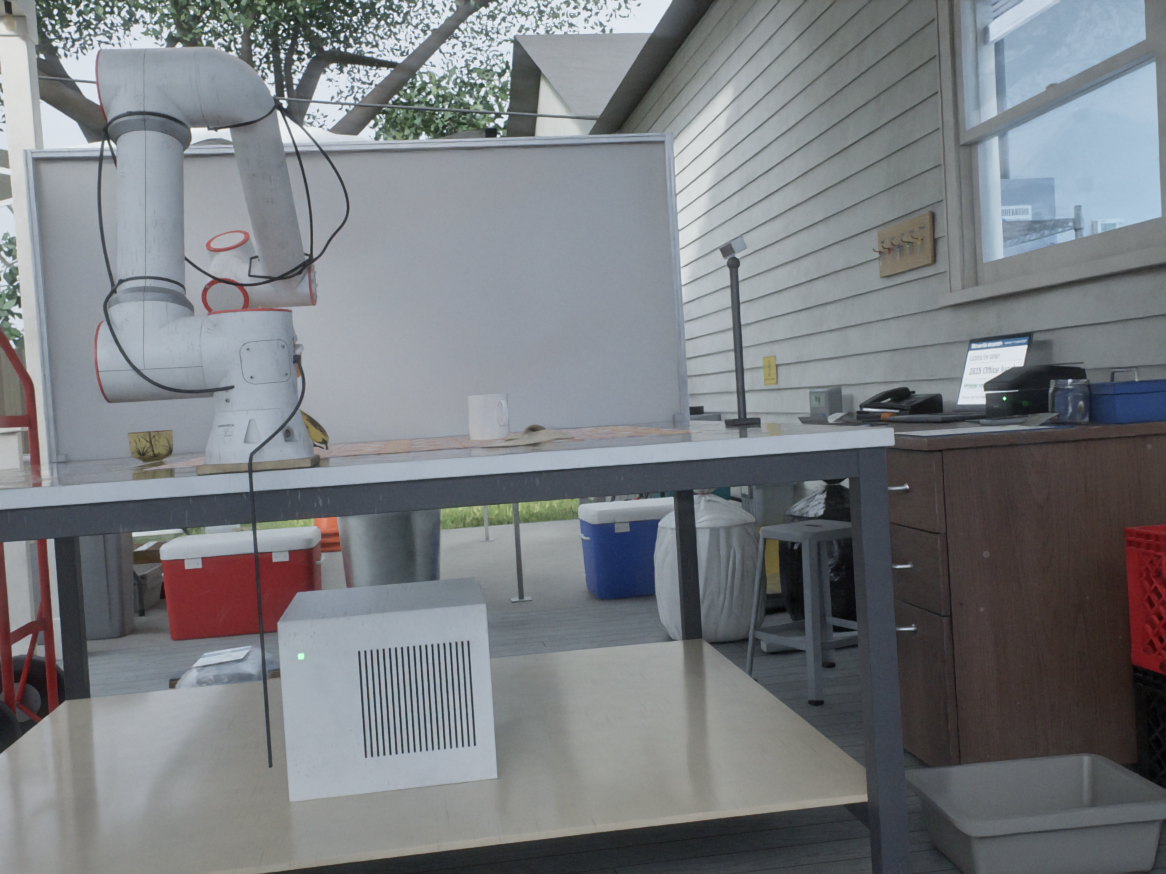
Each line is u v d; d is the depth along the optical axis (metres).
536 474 1.640
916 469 2.448
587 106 9.160
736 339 2.337
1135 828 1.961
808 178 4.949
